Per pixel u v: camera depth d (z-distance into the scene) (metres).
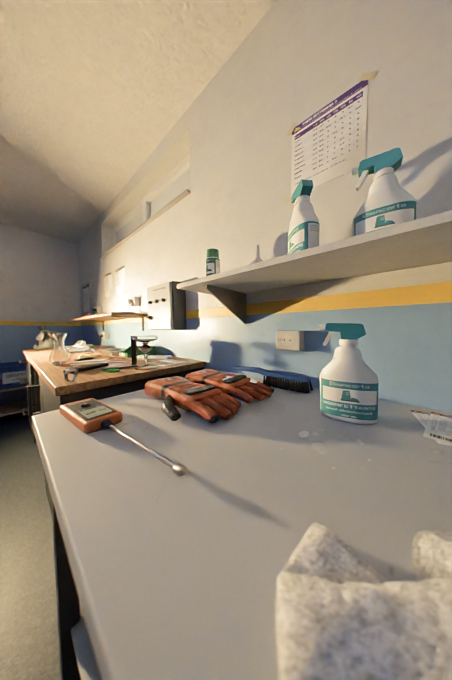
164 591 0.140
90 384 0.602
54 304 2.326
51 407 0.684
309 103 0.601
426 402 0.459
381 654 0.102
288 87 0.641
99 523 0.190
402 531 0.180
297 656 0.104
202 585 0.143
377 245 0.336
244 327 0.800
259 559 0.159
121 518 0.194
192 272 1.004
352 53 0.525
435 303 0.443
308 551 0.154
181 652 0.114
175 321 1.005
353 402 0.381
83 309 2.391
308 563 0.147
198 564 0.156
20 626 0.559
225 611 0.130
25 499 0.980
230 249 0.832
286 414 0.428
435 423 0.382
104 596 0.138
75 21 0.698
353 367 0.380
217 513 0.199
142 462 0.276
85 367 0.752
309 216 0.442
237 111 0.779
